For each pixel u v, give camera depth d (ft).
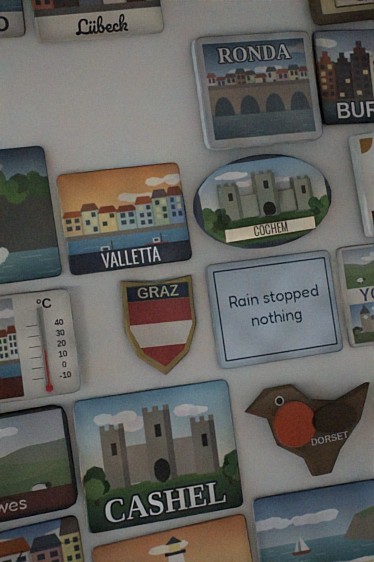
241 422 2.011
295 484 2.030
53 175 1.951
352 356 2.082
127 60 2.006
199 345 2.000
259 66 2.049
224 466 1.985
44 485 1.889
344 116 2.106
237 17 2.072
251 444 2.013
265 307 2.031
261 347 2.023
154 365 1.958
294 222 2.039
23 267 1.914
